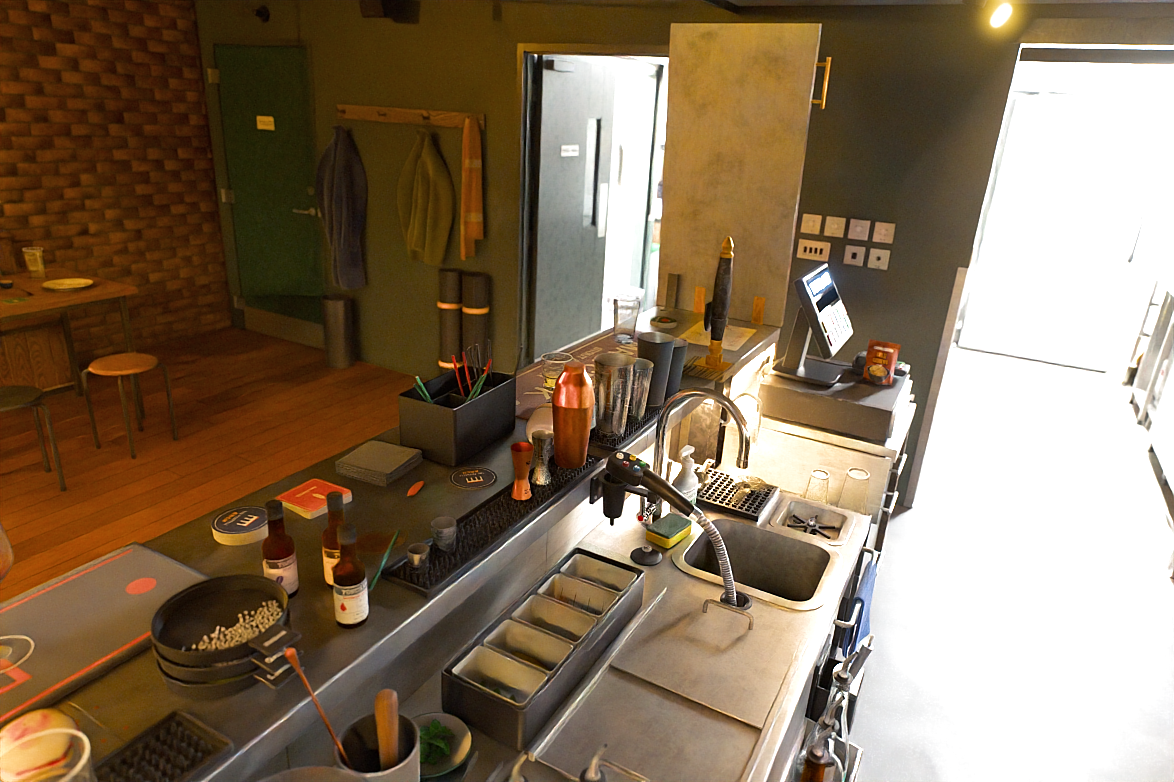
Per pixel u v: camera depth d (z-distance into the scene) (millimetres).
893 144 3264
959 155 3156
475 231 4365
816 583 1688
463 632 1287
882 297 3467
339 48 4571
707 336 2546
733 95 2498
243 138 5203
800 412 2339
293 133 4962
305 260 5252
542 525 1376
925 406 3513
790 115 2434
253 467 3693
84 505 3273
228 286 5737
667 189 2733
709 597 1475
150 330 5271
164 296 5307
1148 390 4894
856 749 1370
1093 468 4266
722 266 2043
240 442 3947
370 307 5072
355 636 1028
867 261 3453
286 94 4893
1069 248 5898
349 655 993
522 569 1430
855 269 3489
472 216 4342
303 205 5108
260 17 4777
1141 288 5807
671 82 2582
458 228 4527
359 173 4745
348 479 1450
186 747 829
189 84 5137
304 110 4857
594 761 881
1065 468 4244
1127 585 3153
